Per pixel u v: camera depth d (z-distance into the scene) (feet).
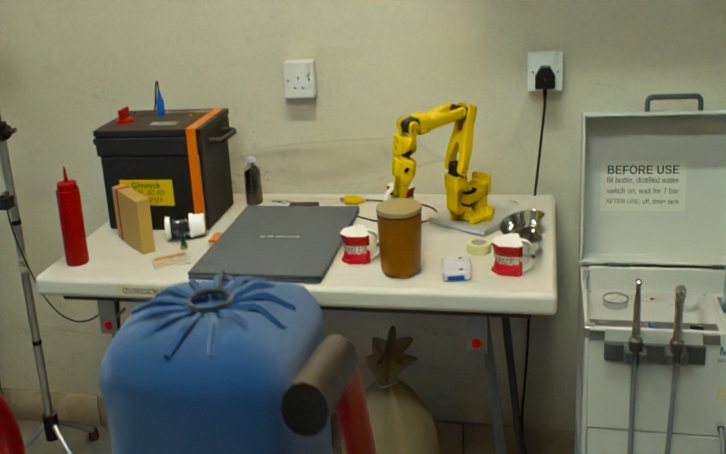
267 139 7.943
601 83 7.025
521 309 5.641
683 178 6.863
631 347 5.782
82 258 6.728
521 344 7.889
